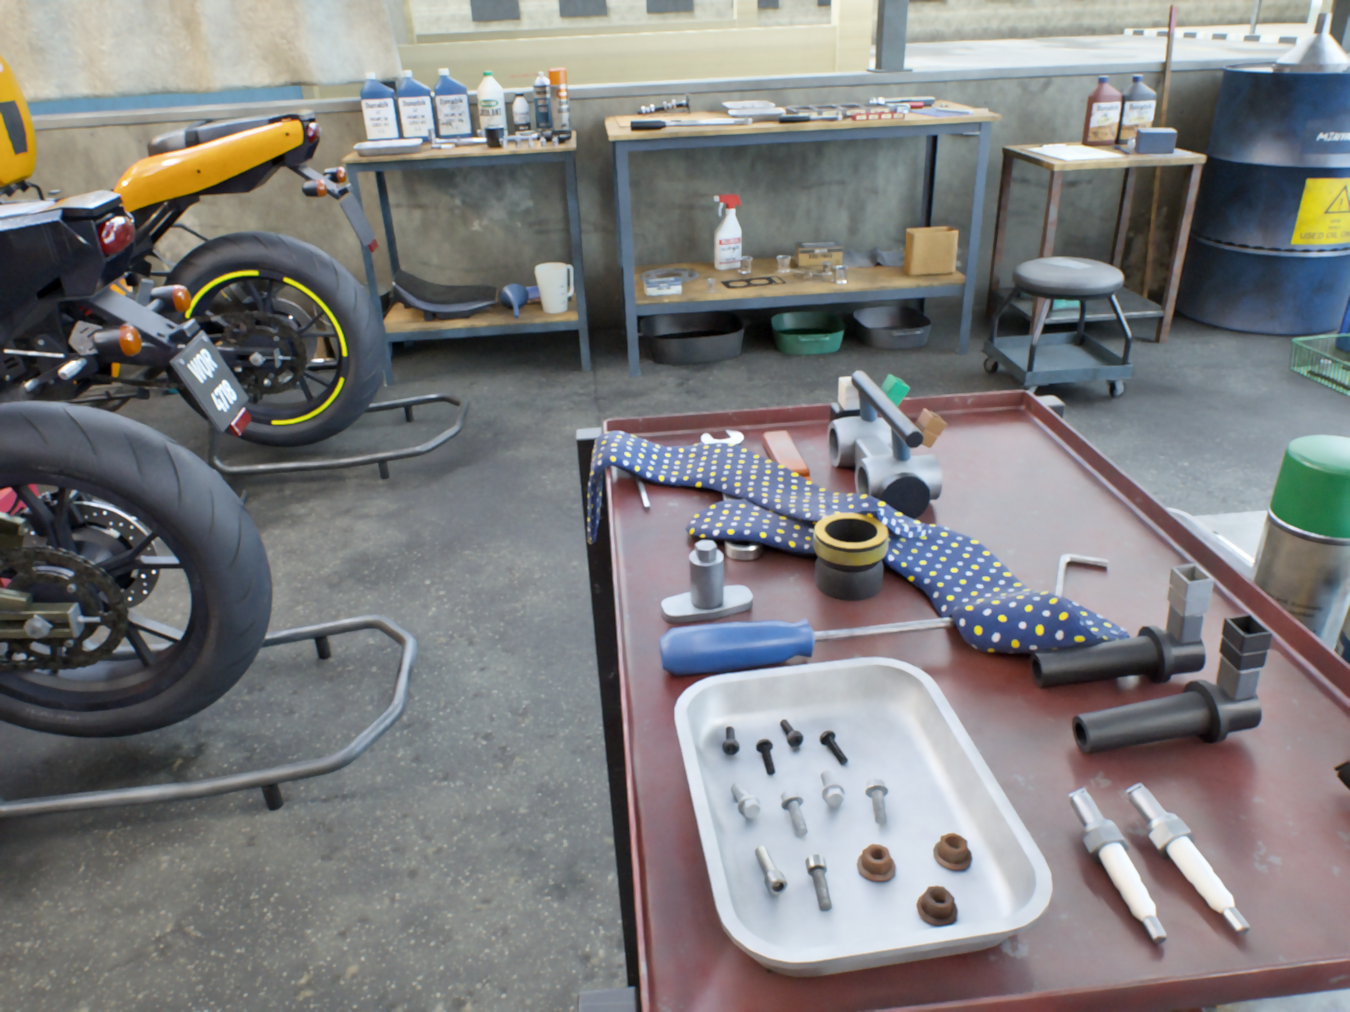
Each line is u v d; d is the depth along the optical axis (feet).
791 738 1.645
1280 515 2.128
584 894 4.631
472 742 5.631
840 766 1.618
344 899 4.658
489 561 7.476
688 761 1.526
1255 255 11.205
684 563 2.243
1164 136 10.464
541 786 5.289
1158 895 1.372
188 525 4.929
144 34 10.819
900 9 11.318
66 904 4.686
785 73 32.897
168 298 4.896
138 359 8.491
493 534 7.858
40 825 5.164
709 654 1.822
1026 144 12.065
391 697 5.556
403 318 11.208
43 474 4.741
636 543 2.335
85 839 5.063
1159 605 2.013
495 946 4.391
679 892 1.413
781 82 11.473
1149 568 2.142
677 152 11.750
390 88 11.232
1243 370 10.472
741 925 1.250
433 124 10.992
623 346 12.042
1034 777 1.589
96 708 5.393
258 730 5.798
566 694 5.991
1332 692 1.743
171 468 4.882
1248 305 11.462
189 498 4.915
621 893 3.695
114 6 10.599
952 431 2.851
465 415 9.417
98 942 4.483
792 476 2.521
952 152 12.033
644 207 12.017
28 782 5.466
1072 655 1.762
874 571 2.067
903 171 12.089
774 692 1.720
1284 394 9.823
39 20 10.476
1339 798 1.518
